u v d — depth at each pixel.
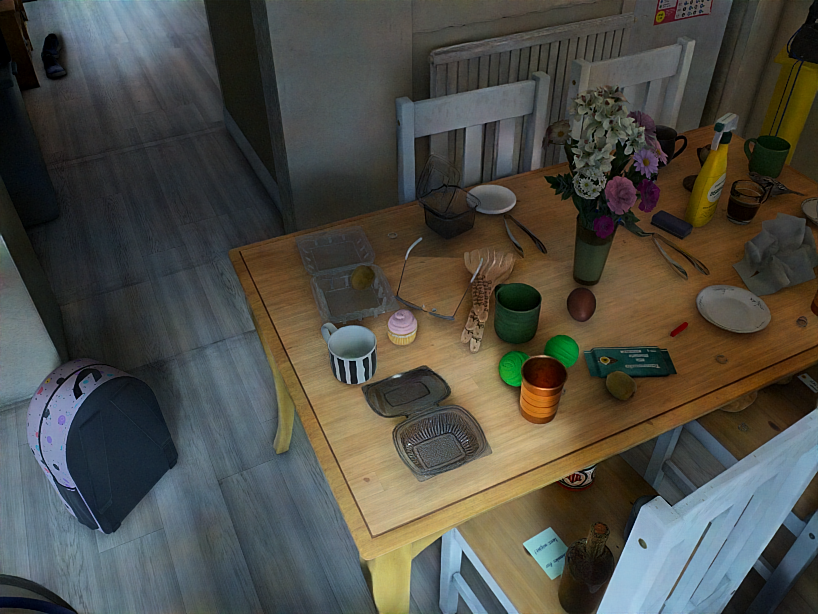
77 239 2.919
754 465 0.856
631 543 0.843
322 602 1.726
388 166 2.321
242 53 2.840
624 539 1.354
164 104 3.915
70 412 1.639
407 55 2.105
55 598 0.299
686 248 1.595
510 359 1.243
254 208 3.088
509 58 2.200
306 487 1.985
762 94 2.992
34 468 2.032
